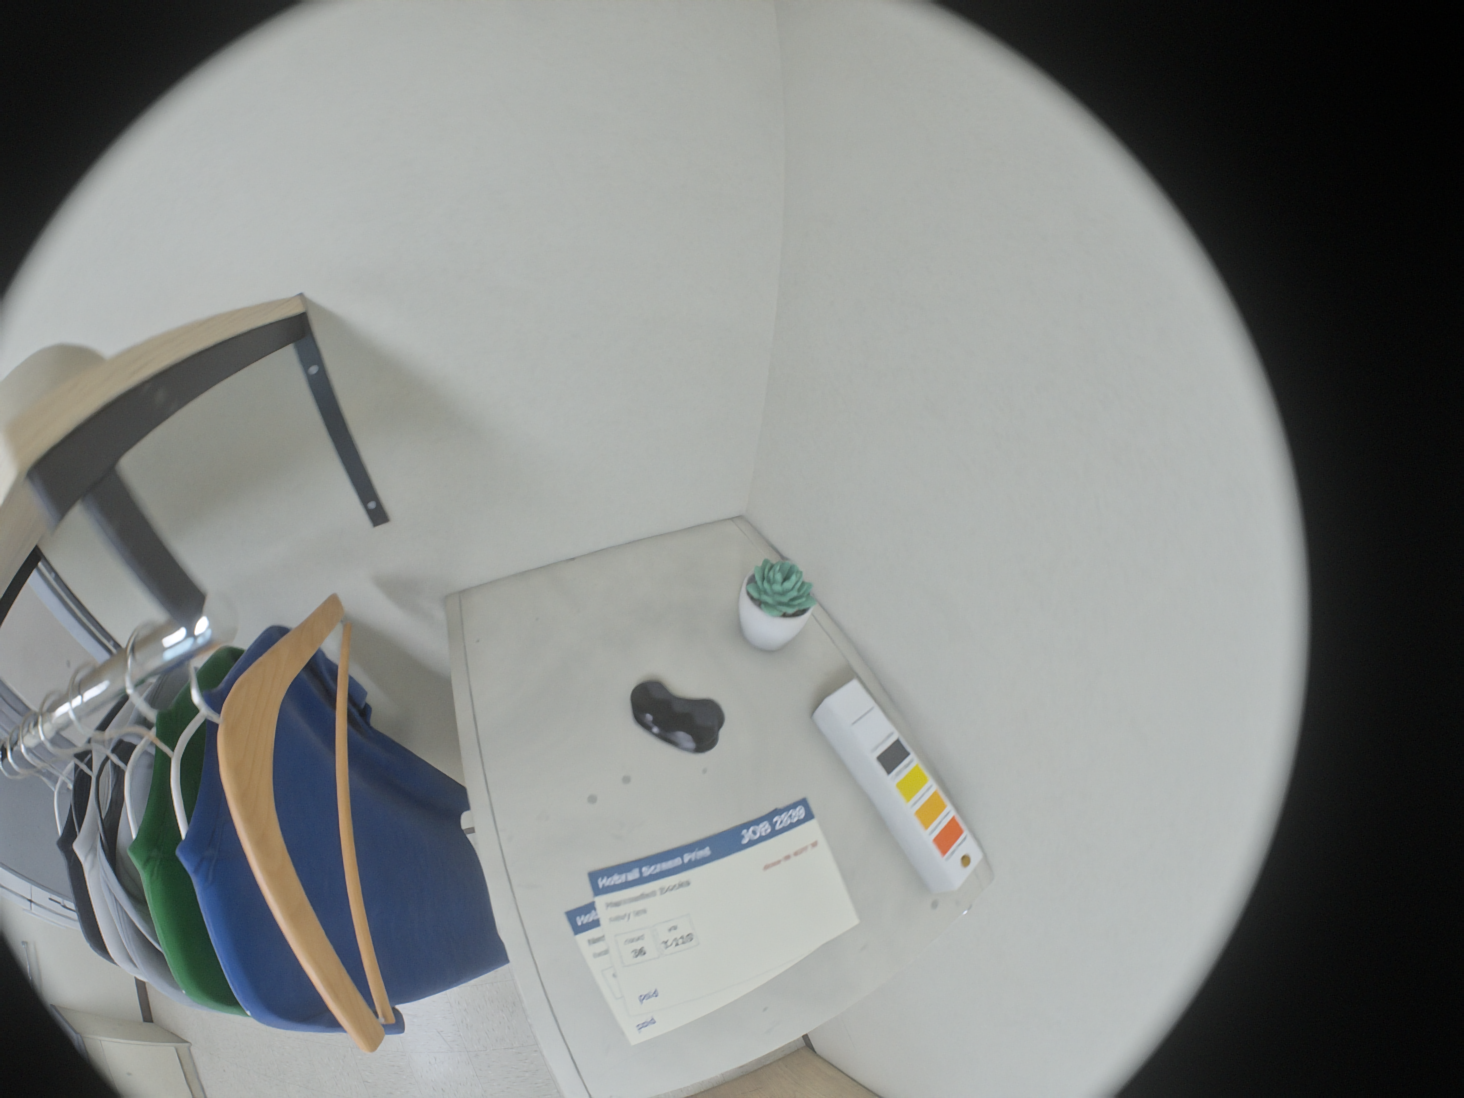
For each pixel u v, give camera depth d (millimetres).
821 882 270
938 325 191
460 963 413
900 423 278
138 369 54
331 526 381
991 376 170
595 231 253
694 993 220
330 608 346
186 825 143
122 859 113
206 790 175
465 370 323
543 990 226
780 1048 787
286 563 384
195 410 206
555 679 427
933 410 237
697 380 411
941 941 294
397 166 143
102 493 52
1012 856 213
